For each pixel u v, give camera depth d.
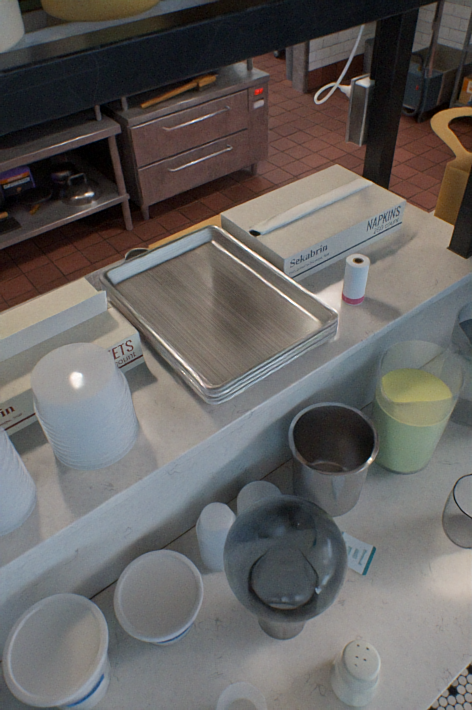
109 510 0.707
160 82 0.441
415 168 3.526
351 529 0.864
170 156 2.990
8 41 0.424
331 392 0.911
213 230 0.988
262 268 0.913
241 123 3.137
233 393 0.747
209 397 0.734
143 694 0.716
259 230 0.943
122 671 0.736
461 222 0.950
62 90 0.398
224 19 0.444
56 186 3.084
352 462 0.915
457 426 0.993
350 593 0.796
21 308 0.833
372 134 1.018
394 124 0.998
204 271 0.935
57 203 2.954
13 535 0.641
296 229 0.954
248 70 3.105
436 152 3.668
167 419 0.751
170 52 0.432
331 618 0.773
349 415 0.855
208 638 0.761
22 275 2.885
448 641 0.747
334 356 0.822
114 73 0.414
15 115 0.388
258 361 0.784
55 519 0.653
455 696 1.494
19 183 2.966
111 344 0.771
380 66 0.938
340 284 0.939
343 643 0.750
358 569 0.817
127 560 0.808
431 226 1.051
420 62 3.773
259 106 3.150
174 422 0.747
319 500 0.838
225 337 0.820
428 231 1.040
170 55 0.433
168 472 0.742
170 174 3.035
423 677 0.718
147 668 0.737
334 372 0.877
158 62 0.431
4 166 2.492
